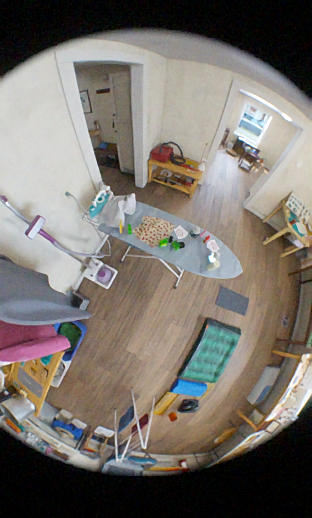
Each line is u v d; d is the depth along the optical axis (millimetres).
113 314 1592
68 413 861
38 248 841
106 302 1643
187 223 1023
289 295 1590
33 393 458
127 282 1738
